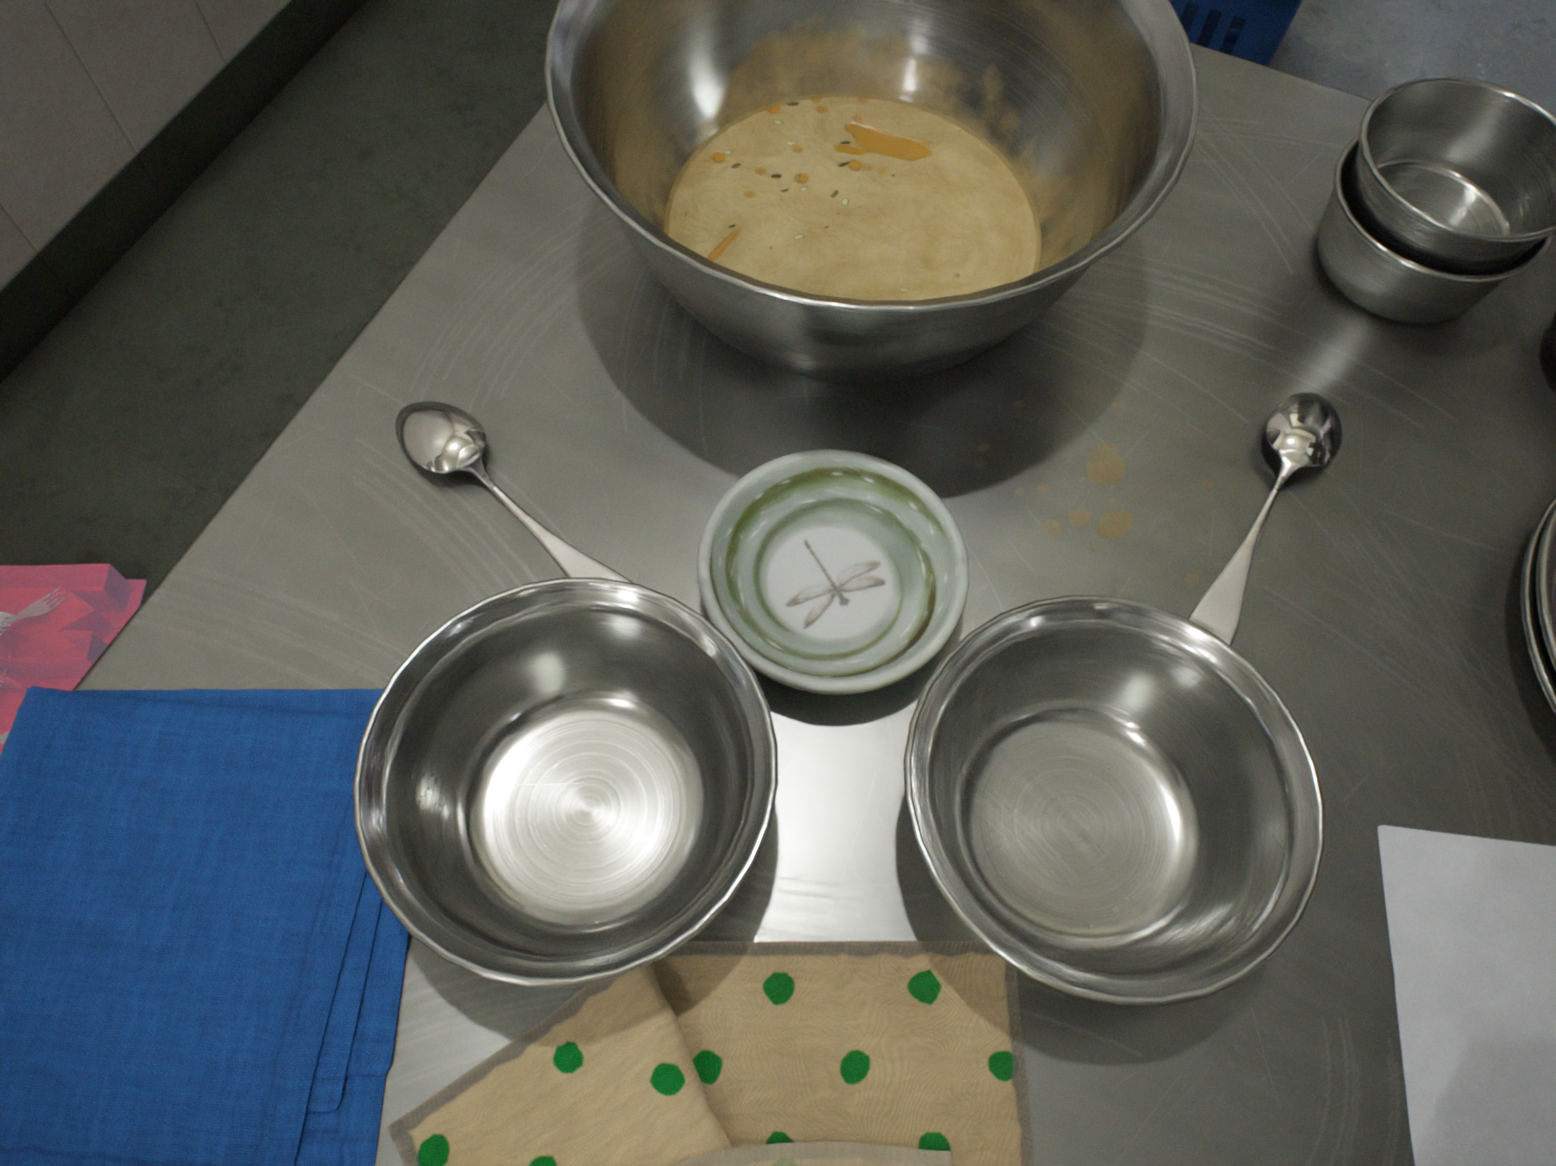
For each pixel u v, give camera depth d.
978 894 0.374
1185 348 0.484
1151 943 0.366
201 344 1.590
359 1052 0.352
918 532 0.426
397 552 0.432
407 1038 0.356
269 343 1.593
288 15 1.766
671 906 0.364
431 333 0.478
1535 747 0.408
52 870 0.372
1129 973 0.345
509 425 0.459
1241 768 0.374
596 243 0.502
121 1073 0.346
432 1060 0.354
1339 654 0.423
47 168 1.490
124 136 1.579
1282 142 0.540
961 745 0.392
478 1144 0.343
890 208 0.504
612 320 0.483
